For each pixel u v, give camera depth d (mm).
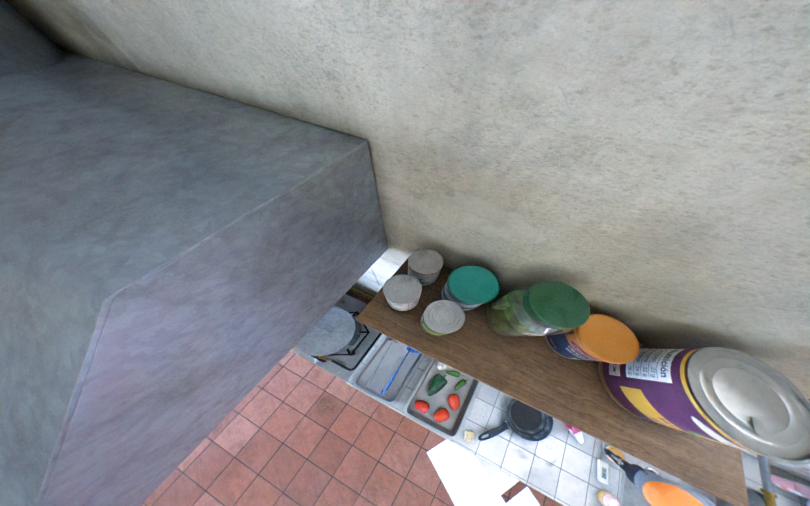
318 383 1783
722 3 123
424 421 1001
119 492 306
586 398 441
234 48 286
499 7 159
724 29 129
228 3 239
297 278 371
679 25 134
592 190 247
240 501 1401
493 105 215
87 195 234
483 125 236
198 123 328
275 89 318
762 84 140
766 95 143
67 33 418
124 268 188
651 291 349
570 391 446
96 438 232
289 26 233
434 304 437
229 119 338
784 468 952
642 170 209
